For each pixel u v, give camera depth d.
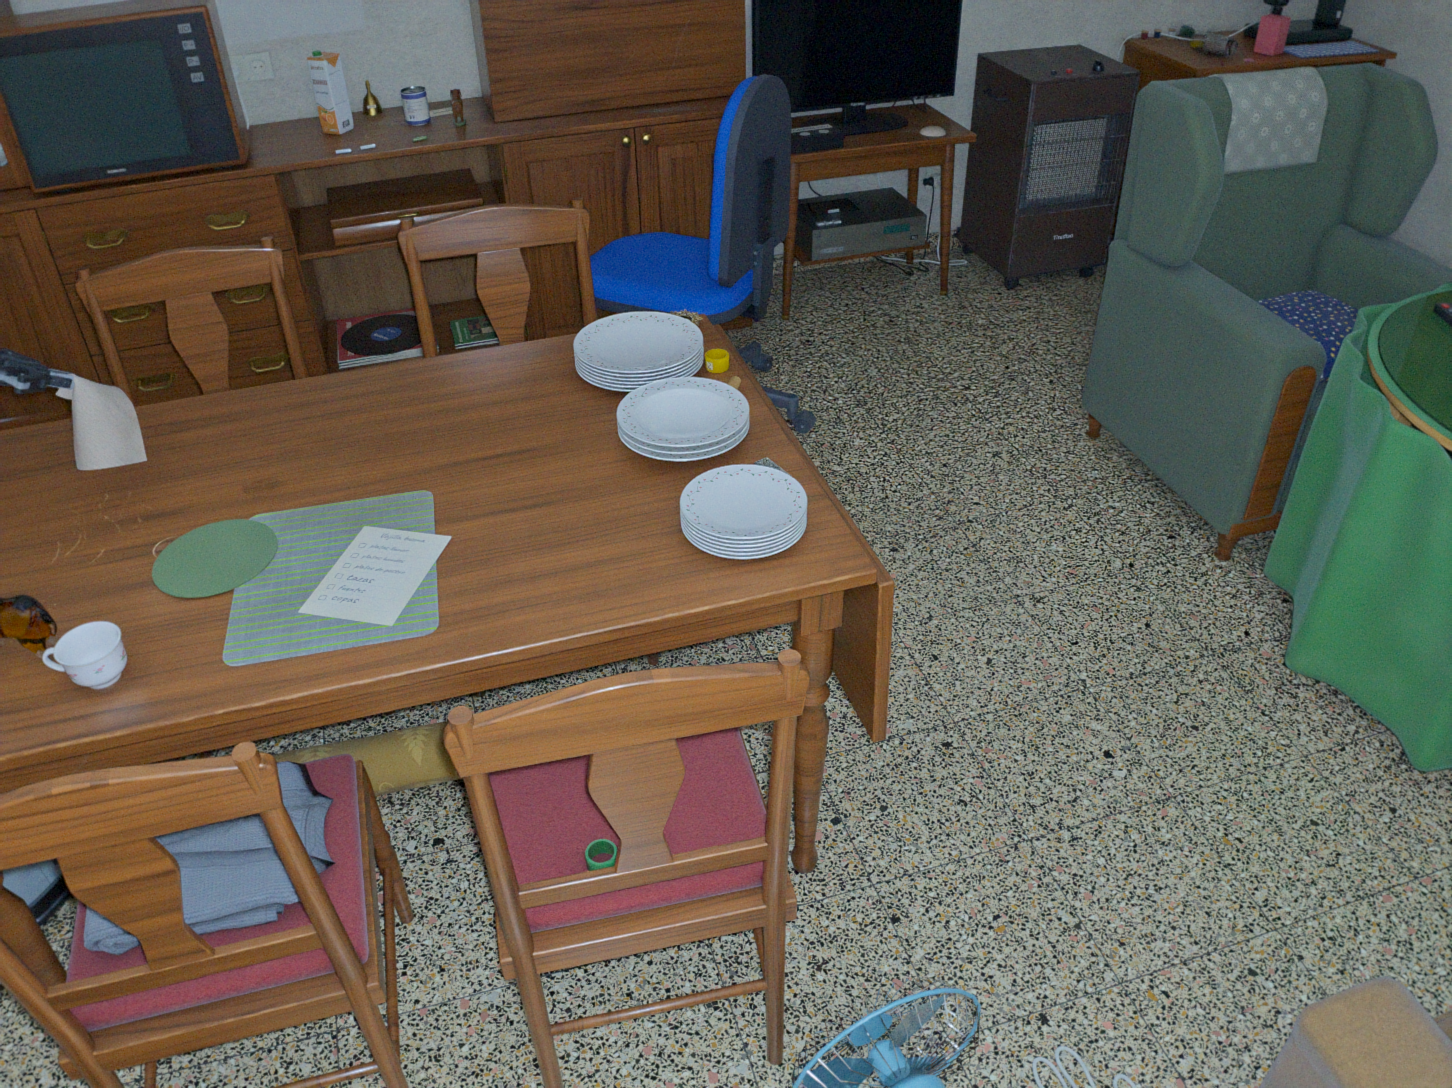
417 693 1.586
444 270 3.890
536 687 2.541
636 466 1.875
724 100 3.477
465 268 3.908
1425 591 2.039
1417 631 2.092
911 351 3.770
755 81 2.756
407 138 3.260
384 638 1.543
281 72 3.381
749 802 1.685
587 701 1.200
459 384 2.112
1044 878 2.101
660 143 3.403
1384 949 1.950
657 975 1.961
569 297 3.612
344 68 3.429
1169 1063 1.802
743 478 1.756
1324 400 2.328
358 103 3.501
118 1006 1.429
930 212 4.218
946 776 2.306
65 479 1.888
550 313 3.630
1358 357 2.189
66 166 2.940
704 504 1.707
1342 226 2.996
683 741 1.786
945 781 2.296
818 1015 1.893
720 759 1.754
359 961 1.464
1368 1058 1.170
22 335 3.162
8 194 3.015
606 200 3.461
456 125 3.346
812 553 1.677
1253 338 2.506
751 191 2.891
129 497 1.839
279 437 1.977
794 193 3.708
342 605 1.599
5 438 2.003
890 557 2.888
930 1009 1.523
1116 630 2.646
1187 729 2.390
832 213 3.932
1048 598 2.745
